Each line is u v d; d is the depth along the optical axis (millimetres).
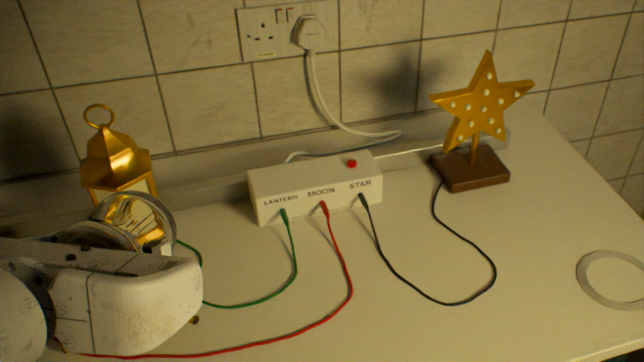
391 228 956
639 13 1228
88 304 384
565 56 1236
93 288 380
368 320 824
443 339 807
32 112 942
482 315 839
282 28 983
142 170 805
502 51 1174
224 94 1033
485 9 1099
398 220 970
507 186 1044
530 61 1213
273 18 967
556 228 973
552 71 1250
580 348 806
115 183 783
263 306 834
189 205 963
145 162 816
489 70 922
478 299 859
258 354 778
